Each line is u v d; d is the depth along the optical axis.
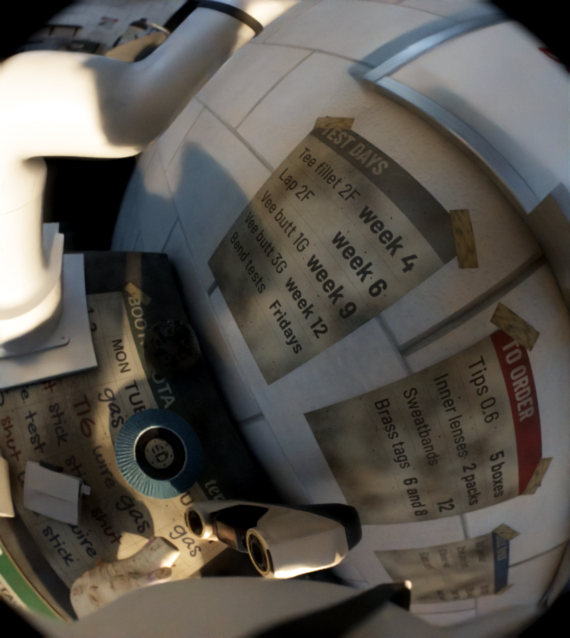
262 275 0.259
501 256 0.111
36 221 0.088
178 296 0.361
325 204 0.198
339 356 0.215
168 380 0.277
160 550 0.111
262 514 0.151
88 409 0.181
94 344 0.221
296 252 0.227
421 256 0.153
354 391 0.209
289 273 0.236
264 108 0.223
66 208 0.572
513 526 0.082
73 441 0.149
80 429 0.162
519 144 0.061
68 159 0.404
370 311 0.188
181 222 0.375
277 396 0.273
